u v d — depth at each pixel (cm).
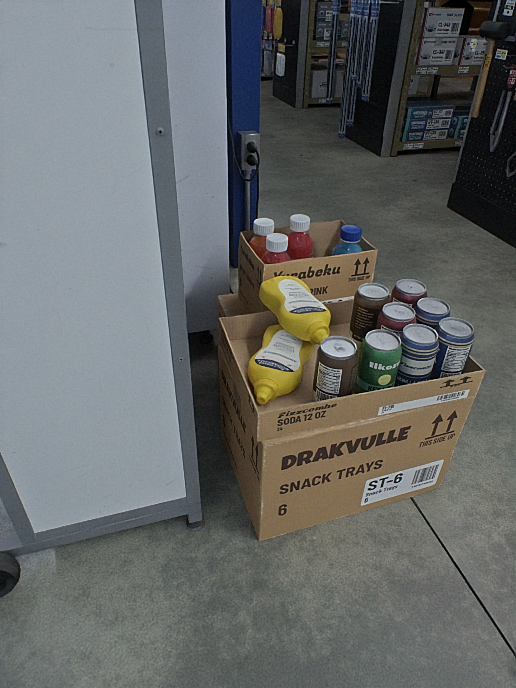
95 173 51.6
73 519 81.2
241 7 132.9
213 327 134.3
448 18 266.8
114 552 88.9
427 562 88.7
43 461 72.1
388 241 201.1
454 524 95.2
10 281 55.4
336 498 91.2
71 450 72.5
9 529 92.1
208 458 107.0
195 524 92.7
